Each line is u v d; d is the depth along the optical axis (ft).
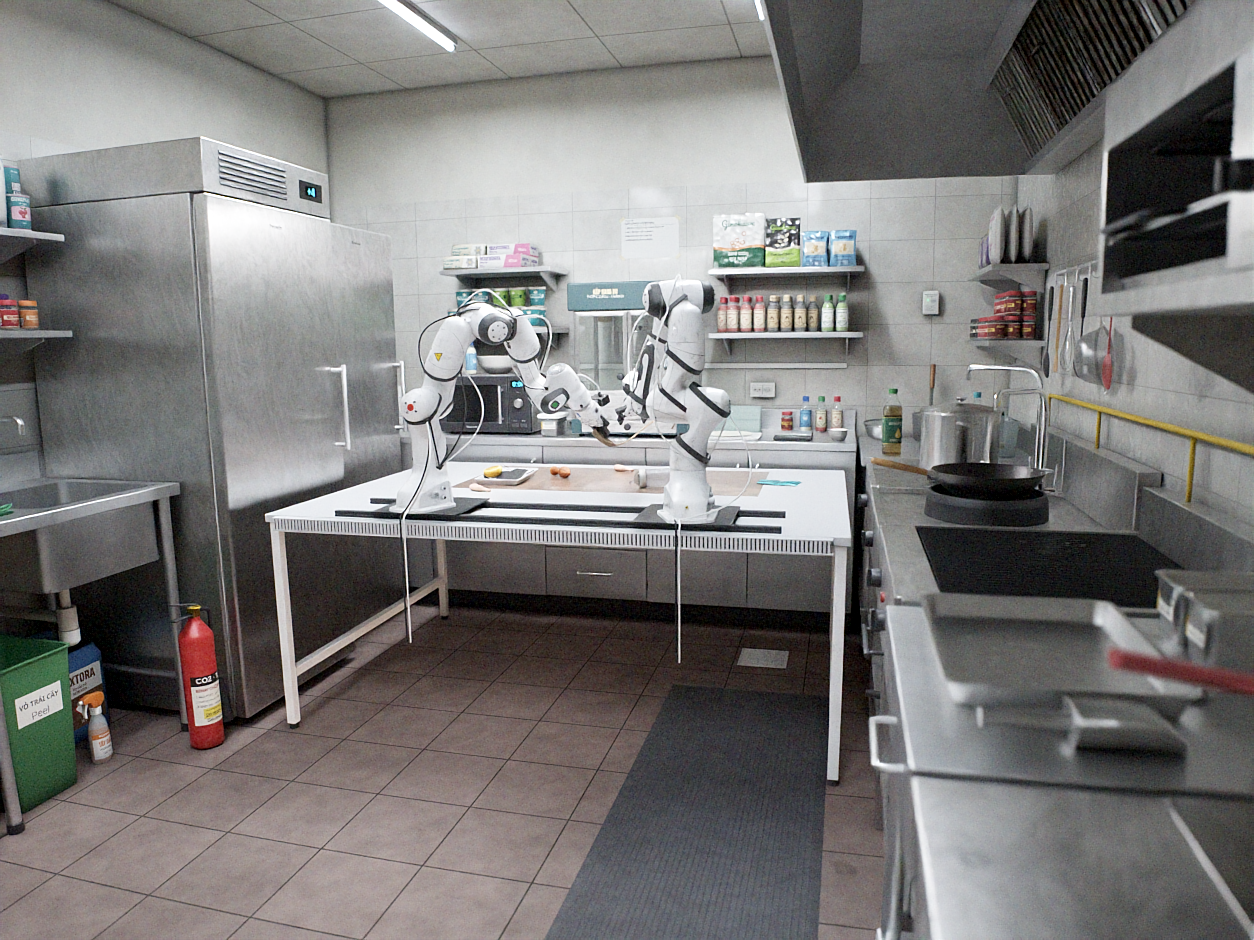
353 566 12.567
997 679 3.895
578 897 6.694
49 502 9.391
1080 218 9.339
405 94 14.970
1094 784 2.963
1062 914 2.264
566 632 13.054
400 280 15.540
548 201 14.654
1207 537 5.425
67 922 6.307
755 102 13.589
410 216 15.302
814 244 12.959
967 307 13.307
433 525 8.791
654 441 12.874
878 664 9.816
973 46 10.072
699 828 7.659
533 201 14.718
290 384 10.357
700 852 7.287
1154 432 6.992
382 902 6.657
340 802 8.168
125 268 9.184
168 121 11.698
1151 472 6.785
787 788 8.326
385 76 14.170
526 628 13.255
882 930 5.216
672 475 8.563
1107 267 4.407
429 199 15.166
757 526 8.170
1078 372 8.176
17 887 6.713
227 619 9.580
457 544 13.969
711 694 10.626
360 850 7.370
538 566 13.682
